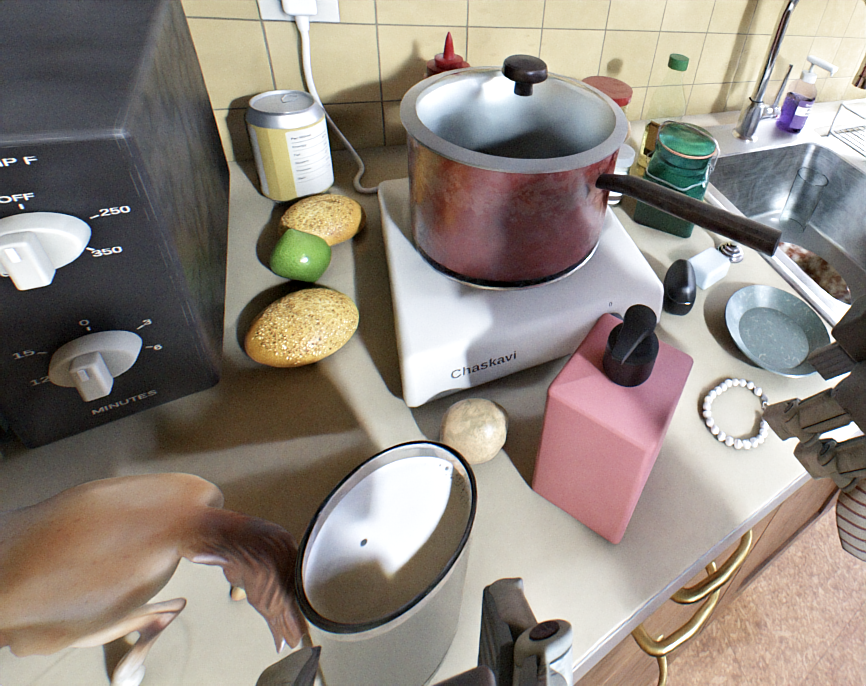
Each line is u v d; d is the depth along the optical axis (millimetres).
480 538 334
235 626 284
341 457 356
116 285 285
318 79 593
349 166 628
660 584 336
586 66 804
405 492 253
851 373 256
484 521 342
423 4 615
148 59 312
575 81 532
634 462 298
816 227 1060
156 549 222
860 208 975
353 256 509
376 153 664
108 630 231
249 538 238
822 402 274
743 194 985
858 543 1017
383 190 518
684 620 721
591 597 322
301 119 508
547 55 753
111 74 288
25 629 200
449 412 358
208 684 267
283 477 340
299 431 364
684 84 953
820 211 1051
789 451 438
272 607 253
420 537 239
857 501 1009
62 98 261
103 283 281
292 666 144
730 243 650
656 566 343
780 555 1051
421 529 242
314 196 525
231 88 550
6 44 291
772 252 371
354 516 241
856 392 235
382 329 446
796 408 293
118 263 279
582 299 454
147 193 270
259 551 240
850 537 1028
